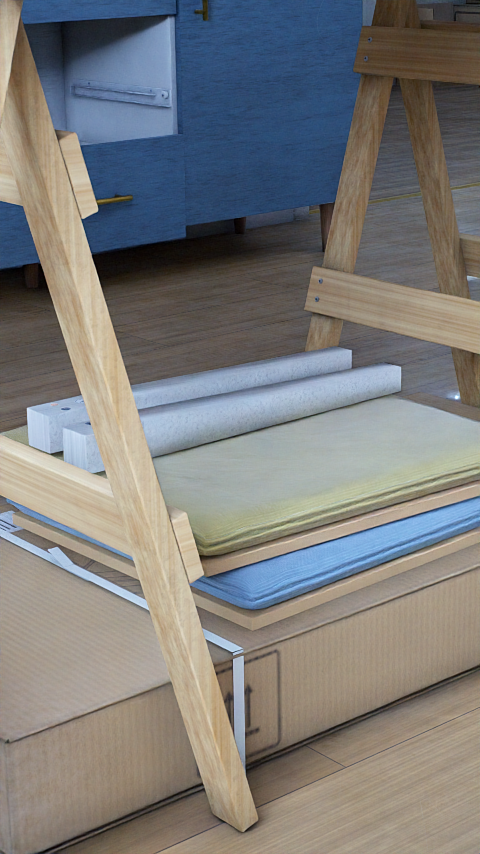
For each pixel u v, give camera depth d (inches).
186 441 66.12
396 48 81.77
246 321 124.30
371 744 61.18
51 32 141.67
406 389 106.08
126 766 55.36
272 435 68.06
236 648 57.64
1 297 133.44
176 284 137.00
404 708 63.88
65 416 65.91
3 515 71.03
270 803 57.26
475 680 66.09
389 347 116.27
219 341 118.67
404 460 64.76
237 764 54.44
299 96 139.92
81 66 141.02
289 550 60.83
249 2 134.27
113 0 125.96
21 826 52.99
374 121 83.51
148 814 56.70
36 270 136.38
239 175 137.60
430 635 64.08
